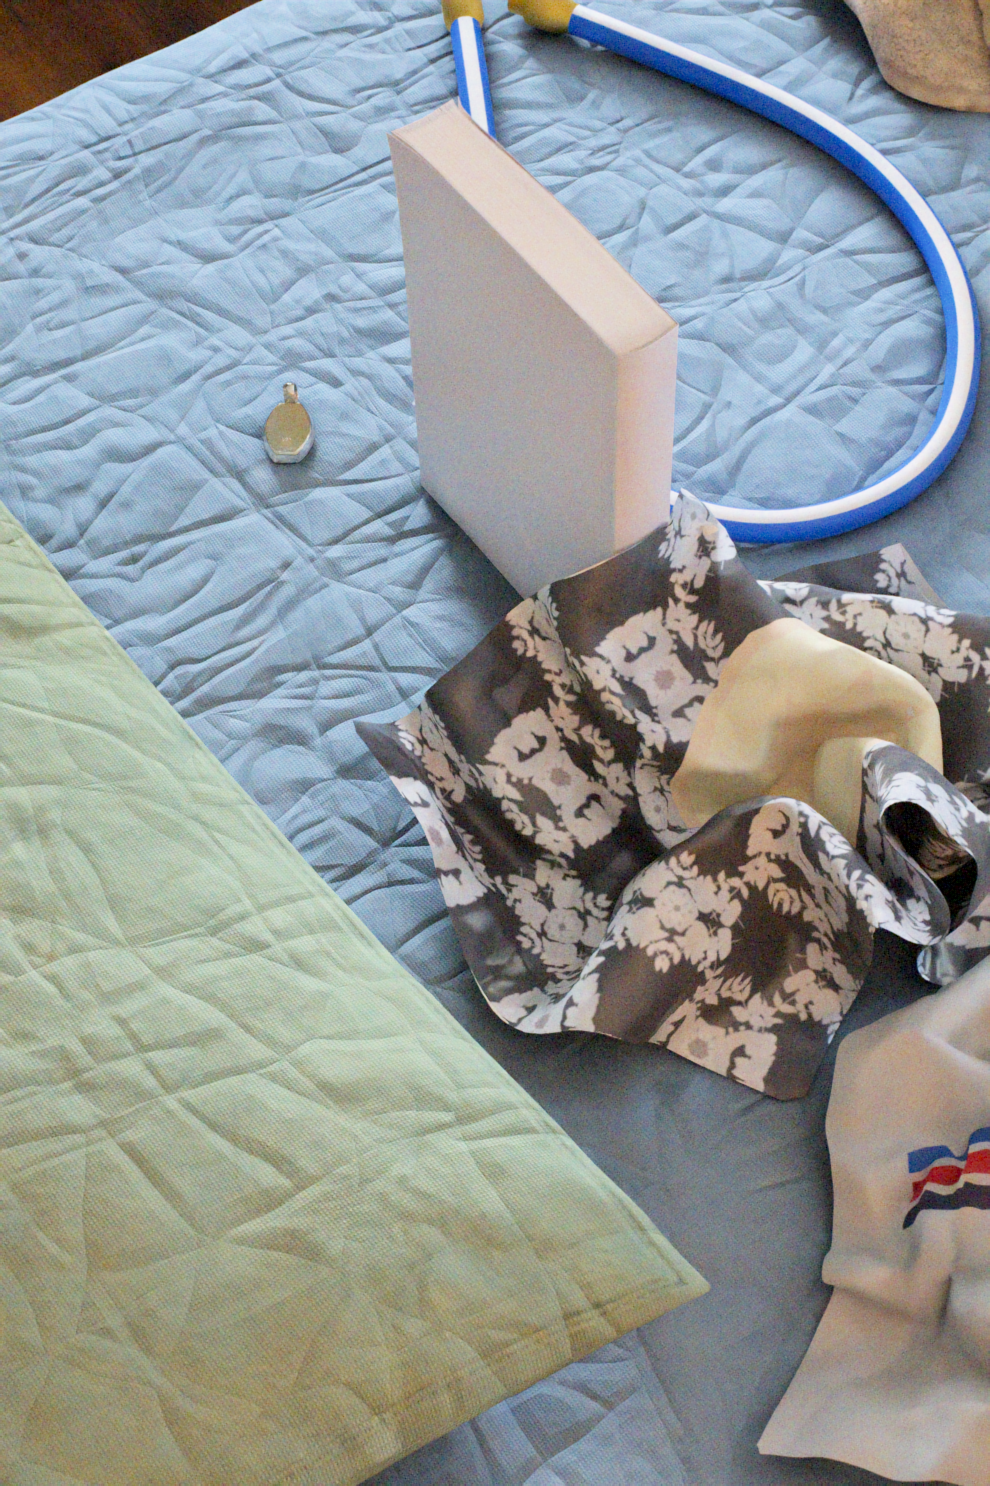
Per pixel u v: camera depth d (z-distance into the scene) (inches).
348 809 37.82
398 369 42.41
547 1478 32.34
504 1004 35.37
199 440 41.66
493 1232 29.86
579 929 36.48
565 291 33.12
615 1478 32.31
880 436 41.27
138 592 40.15
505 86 46.04
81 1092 29.84
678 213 44.13
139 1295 28.89
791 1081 35.11
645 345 32.62
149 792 32.79
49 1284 28.80
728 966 34.87
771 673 35.70
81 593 40.17
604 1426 32.68
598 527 35.76
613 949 34.16
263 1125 30.20
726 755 35.92
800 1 47.10
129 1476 28.43
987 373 42.06
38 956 30.74
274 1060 30.77
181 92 46.12
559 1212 30.26
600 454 34.46
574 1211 30.35
